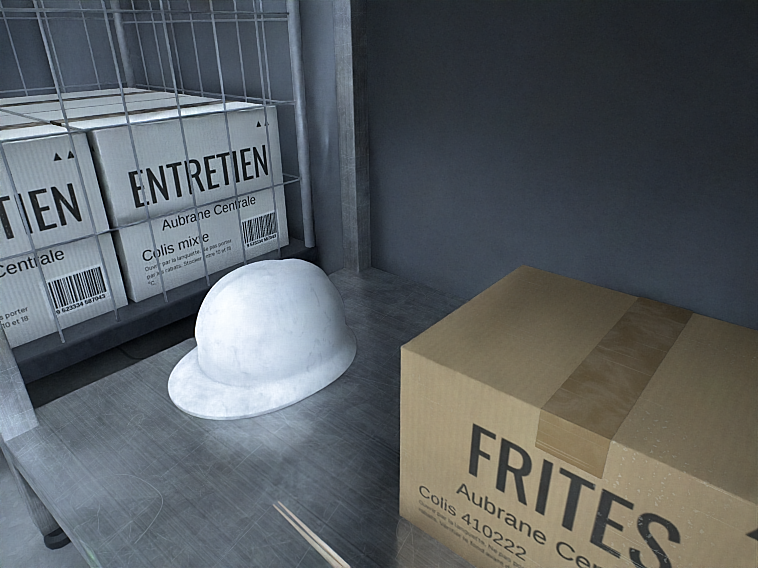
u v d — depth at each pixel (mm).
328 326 724
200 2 1220
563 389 388
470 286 992
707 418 359
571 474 371
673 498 326
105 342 872
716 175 674
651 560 352
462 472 445
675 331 460
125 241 903
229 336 670
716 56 632
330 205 1168
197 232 1006
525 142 825
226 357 675
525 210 865
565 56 743
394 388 715
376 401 691
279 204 1143
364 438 629
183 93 1311
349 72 892
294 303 691
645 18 666
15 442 626
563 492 381
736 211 673
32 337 834
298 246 1187
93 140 833
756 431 347
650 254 760
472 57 834
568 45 736
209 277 1043
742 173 655
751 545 304
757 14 595
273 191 1065
